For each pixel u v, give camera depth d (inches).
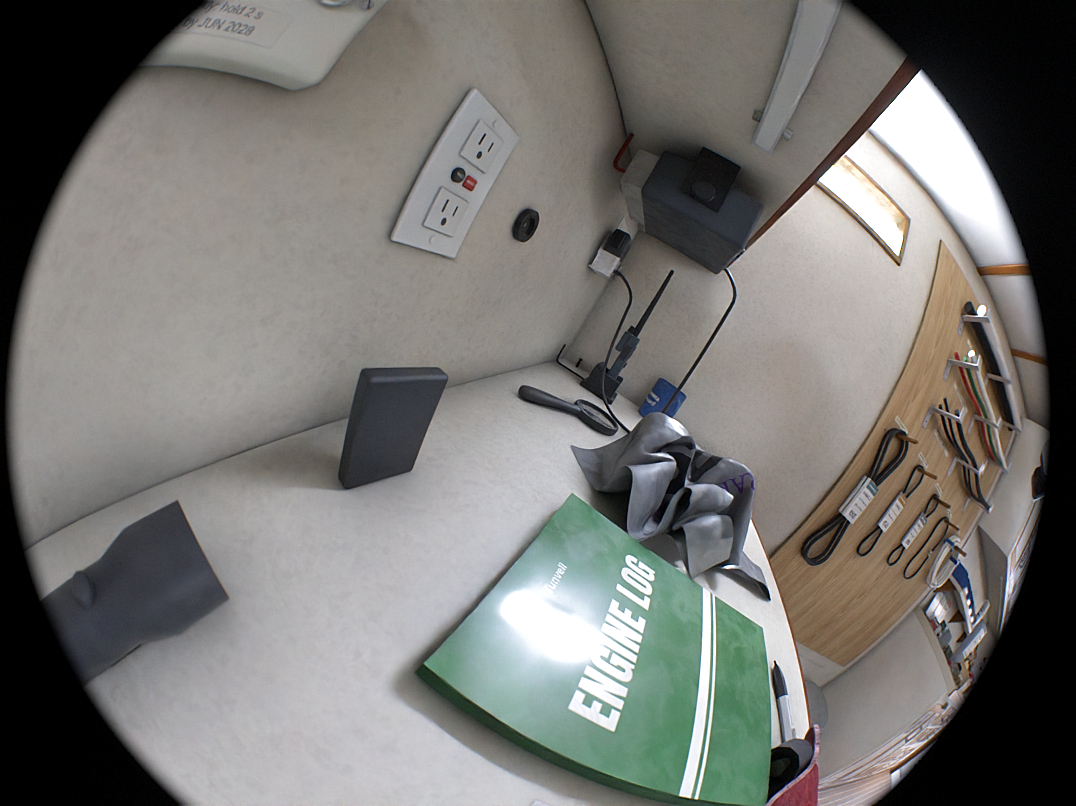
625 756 3.45
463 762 3.09
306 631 3.87
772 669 7.20
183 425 4.05
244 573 3.91
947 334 12.59
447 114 5.22
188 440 4.29
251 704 2.12
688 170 10.37
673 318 28.14
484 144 6.46
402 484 8.32
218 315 3.93
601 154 12.12
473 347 14.53
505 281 13.20
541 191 10.71
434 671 4.02
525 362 22.72
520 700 4.13
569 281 20.11
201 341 3.81
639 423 14.01
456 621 5.72
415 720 3.50
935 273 11.84
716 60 4.18
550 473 12.62
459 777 2.79
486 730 3.83
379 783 2.14
